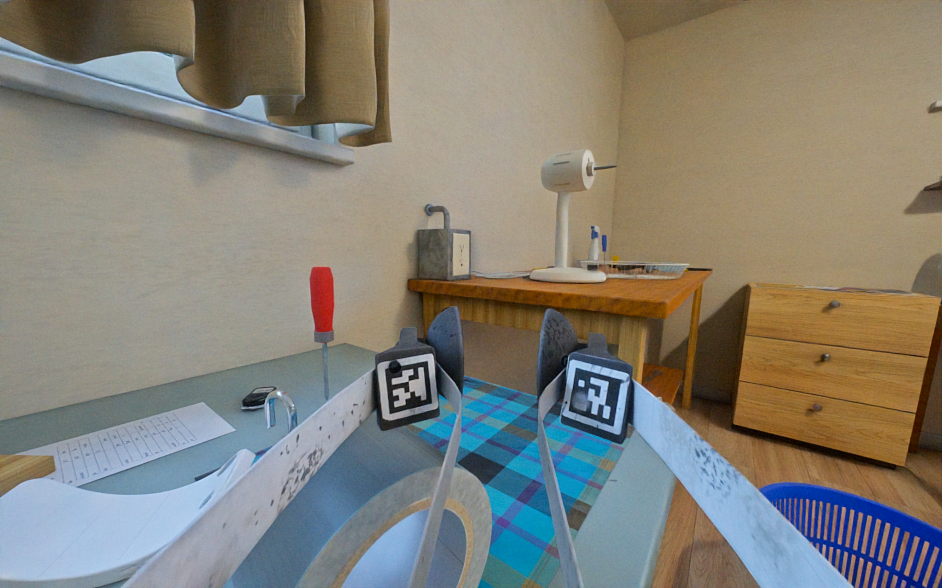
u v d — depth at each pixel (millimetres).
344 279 802
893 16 1627
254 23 494
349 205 793
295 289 713
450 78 1017
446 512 193
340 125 681
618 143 2413
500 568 234
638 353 634
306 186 710
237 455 294
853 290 1542
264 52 497
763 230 1998
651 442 87
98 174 479
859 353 1504
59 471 329
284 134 630
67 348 472
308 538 134
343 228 787
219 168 589
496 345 1376
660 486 320
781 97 1889
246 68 510
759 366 1718
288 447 64
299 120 621
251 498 54
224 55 537
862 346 1496
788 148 1895
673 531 1180
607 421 99
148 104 484
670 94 2196
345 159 732
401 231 925
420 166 956
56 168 449
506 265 1376
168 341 557
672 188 2248
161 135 526
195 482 296
